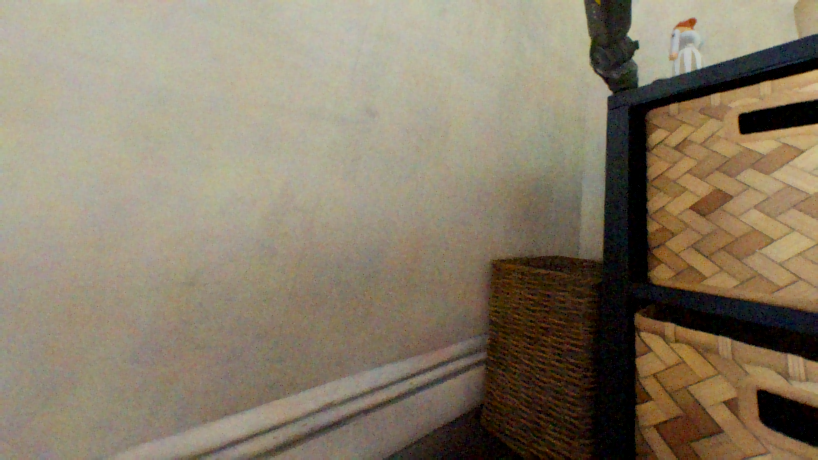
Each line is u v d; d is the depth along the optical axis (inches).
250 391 12.72
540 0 33.87
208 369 11.84
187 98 12.05
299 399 13.74
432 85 21.37
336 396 14.67
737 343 9.54
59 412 9.34
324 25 16.22
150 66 11.38
